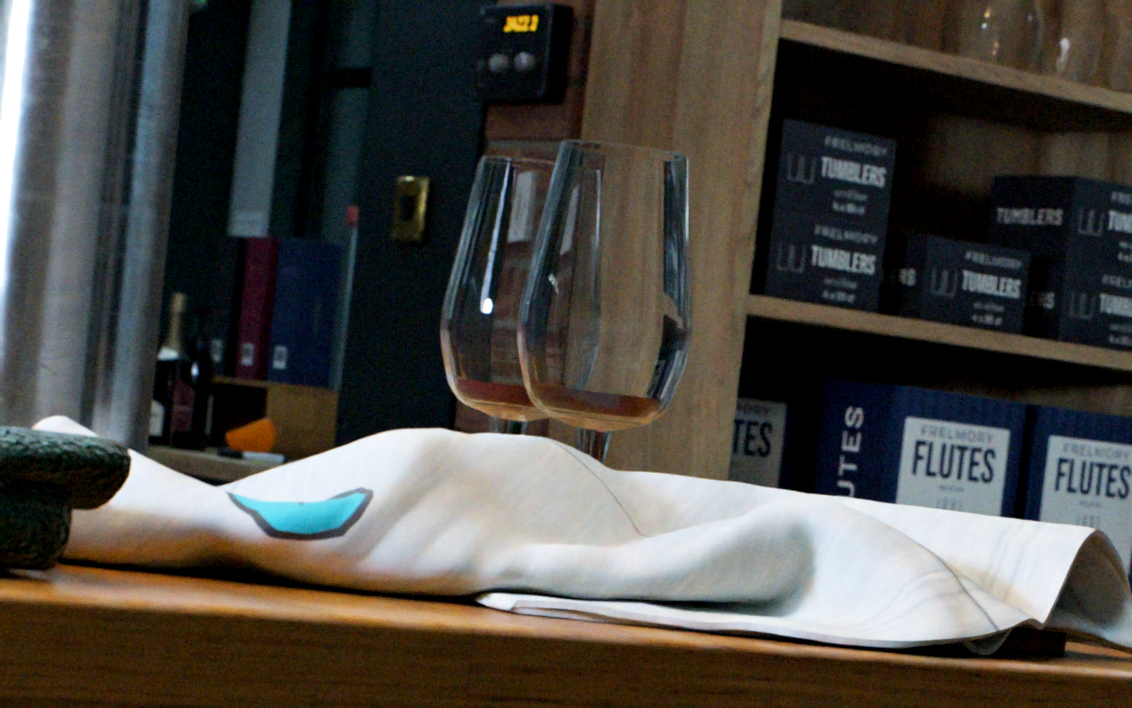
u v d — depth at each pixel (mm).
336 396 7162
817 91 4347
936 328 4089
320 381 7181
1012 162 4564
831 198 3986
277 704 863
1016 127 4560
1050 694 1027
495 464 1016
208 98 12426
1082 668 1036
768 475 4178
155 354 1047
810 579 1032
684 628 982
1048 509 4259
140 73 1017
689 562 1004
